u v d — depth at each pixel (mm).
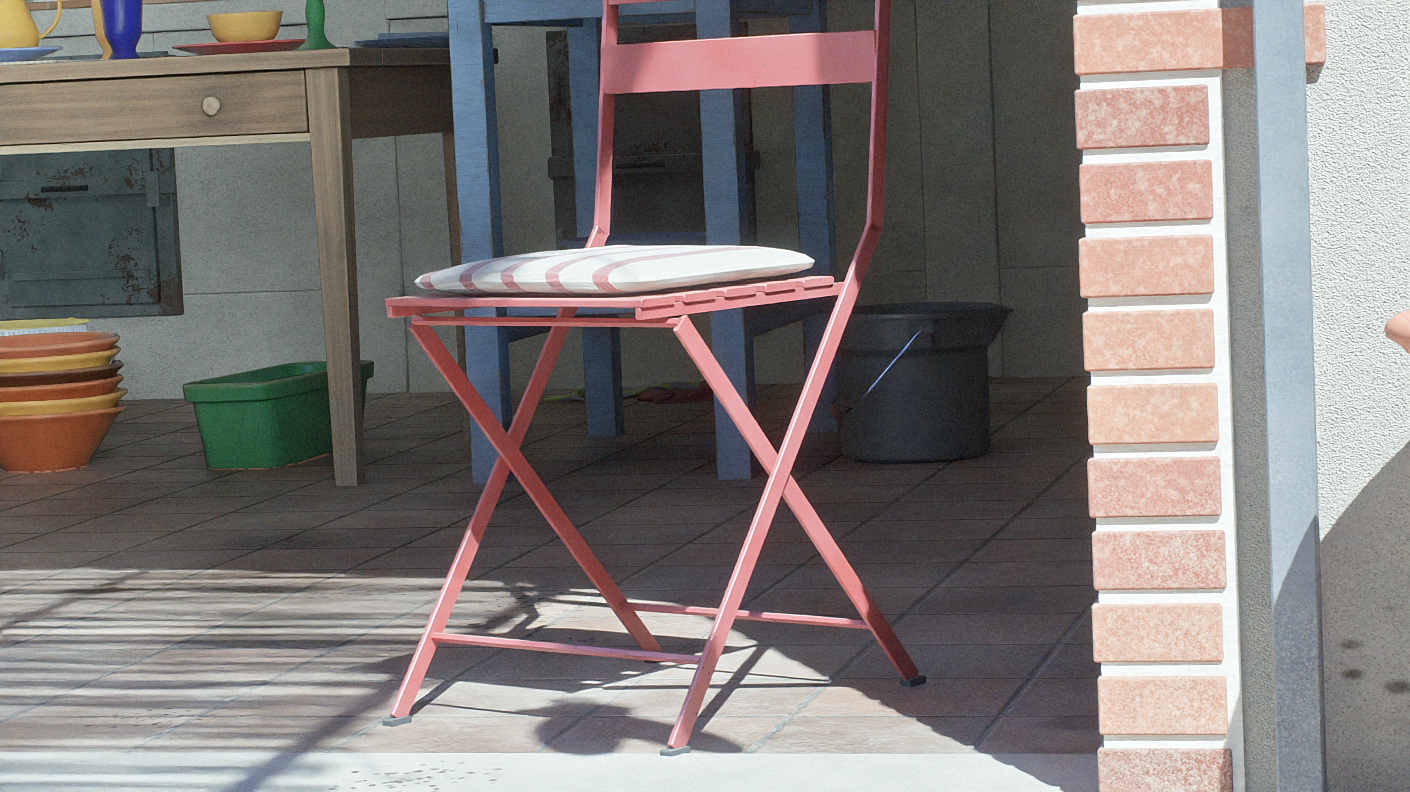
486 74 5745
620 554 4842
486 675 3880
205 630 4313
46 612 4534
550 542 5007
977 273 7354
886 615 4180
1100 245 2962
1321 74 2918
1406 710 2955
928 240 7372
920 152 7362
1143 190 2952
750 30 7423
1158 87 2940
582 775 3278
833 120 7399
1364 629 2956
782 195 7443
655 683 3776
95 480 6148
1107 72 2948
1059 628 4022
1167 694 2990
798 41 3662
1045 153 7298
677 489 5597
